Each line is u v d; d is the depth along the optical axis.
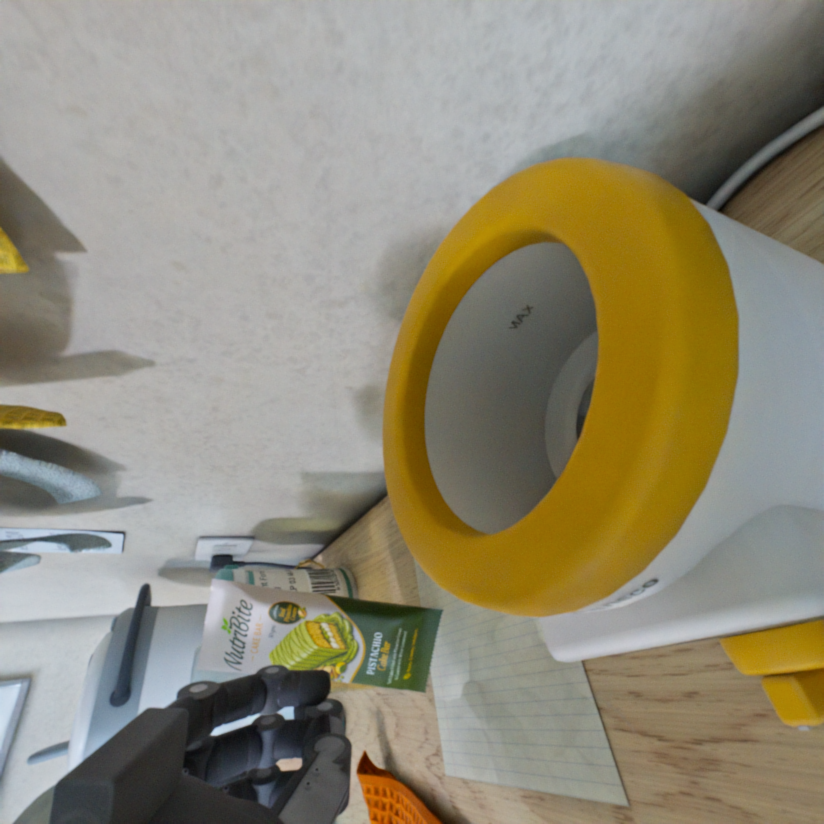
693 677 0.171
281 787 0.190
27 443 0.310
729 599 0.076
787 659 0.103
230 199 0.172
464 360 0.165
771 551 0.075
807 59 0.155
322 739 0.180
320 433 0.354
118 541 0.520
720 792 0.158
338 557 0.588
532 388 0.184
